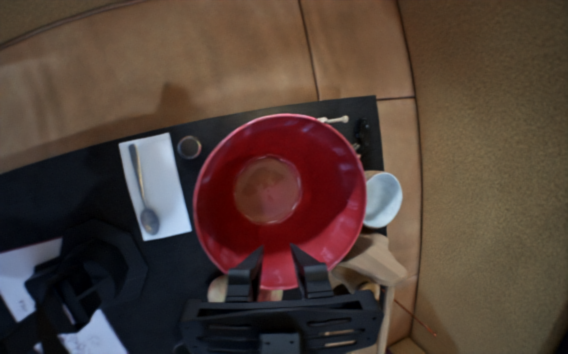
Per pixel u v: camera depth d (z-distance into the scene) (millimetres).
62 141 622
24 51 532
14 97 552
